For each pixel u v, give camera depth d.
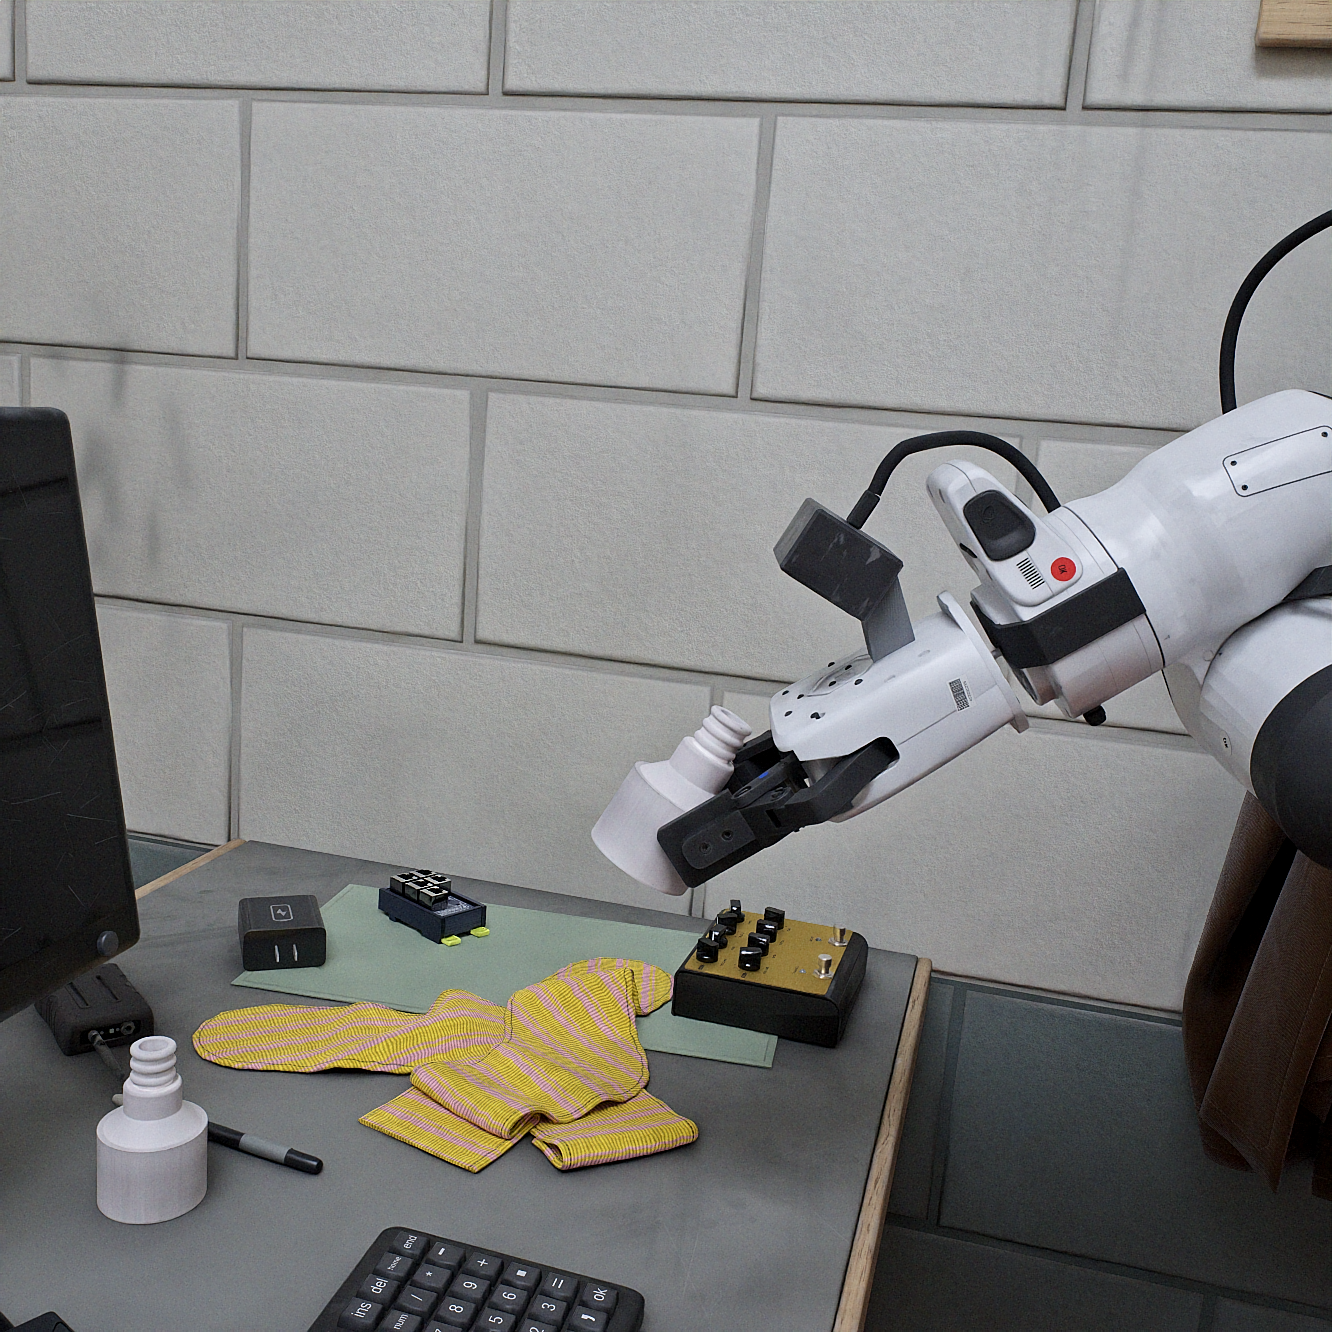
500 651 1.192
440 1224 0.721
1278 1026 0.907
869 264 1.053
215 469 1.231
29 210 1.237
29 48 1.208
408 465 1.182
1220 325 0.997
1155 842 1.070
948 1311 1.183
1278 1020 0.908
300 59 1.146
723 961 0.987
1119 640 0.599
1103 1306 1.146
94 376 1.247
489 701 1.198
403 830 1.242
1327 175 0.963
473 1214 0.732
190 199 1.194
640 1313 0.647
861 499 0.640
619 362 1.118
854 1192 0.780
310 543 1.219
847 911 1.145
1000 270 1.029
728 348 1.093
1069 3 0.987
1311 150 0.963
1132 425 1.025
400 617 1.208
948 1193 1.165
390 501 1.192
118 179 1.208
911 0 1.014
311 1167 0.754
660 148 1.081
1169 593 0.596
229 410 1.218
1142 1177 1.118
